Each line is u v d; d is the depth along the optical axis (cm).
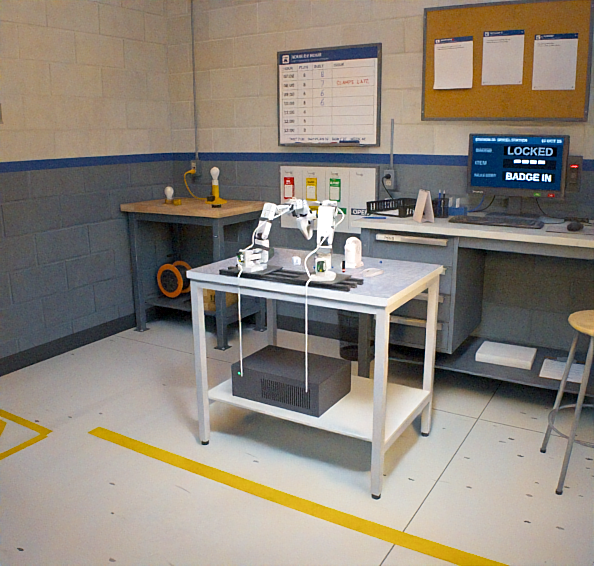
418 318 294.2
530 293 328.7
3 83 316.4
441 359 309.4
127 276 418.6
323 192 379.4
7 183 328.1
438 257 281.7
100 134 380.8
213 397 259.5
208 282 241.3
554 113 298.9
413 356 314.1
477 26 308.4
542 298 325.9
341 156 369.9
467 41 312.8
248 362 259.9
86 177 376.0
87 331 393.3
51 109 346.1
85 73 363.3
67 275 373.4
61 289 370.7
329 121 366.0
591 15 278.5
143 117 411.2
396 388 267.4
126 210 398.2
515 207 309.3
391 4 331.6
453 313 284.0
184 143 432.0
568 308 320.0
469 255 296.0
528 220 280.2
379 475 220.0
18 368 349.9
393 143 350.5
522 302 332.2
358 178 364.7
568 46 287.7
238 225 423.7
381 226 289.0
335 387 250.0
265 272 229.0
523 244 260.3
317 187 380.8
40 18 329.5
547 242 250.5
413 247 287.1
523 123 310.4
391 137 348.0
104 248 397.1
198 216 372.4
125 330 423.4
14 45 318.3
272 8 370.8
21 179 335.5
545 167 292.8
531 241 253.9
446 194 341.5
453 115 326.2
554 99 297.3
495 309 341.2
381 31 338.4
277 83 378.2
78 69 358.3
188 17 405.5
